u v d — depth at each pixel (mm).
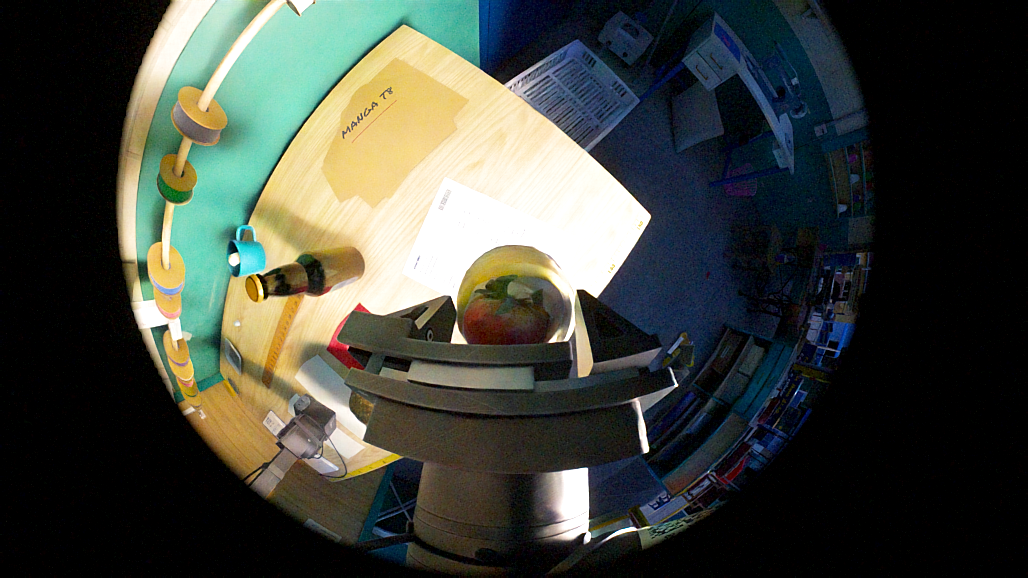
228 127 210
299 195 367
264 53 200
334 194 372
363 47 399
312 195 369
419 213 378
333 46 329
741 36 580
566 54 913
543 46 1306
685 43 928
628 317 1157
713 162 1302
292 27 216
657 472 536
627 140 1265
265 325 326
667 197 1244
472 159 391
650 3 883
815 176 506
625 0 1040
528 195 389
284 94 301
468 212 381
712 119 900
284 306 339
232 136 229
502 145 396
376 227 371
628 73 1324
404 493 711
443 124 392
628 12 1112
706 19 707
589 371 78
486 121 399
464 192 384
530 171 393
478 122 398
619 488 904
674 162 1273
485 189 387
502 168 392
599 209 393
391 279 363
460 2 513
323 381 323
